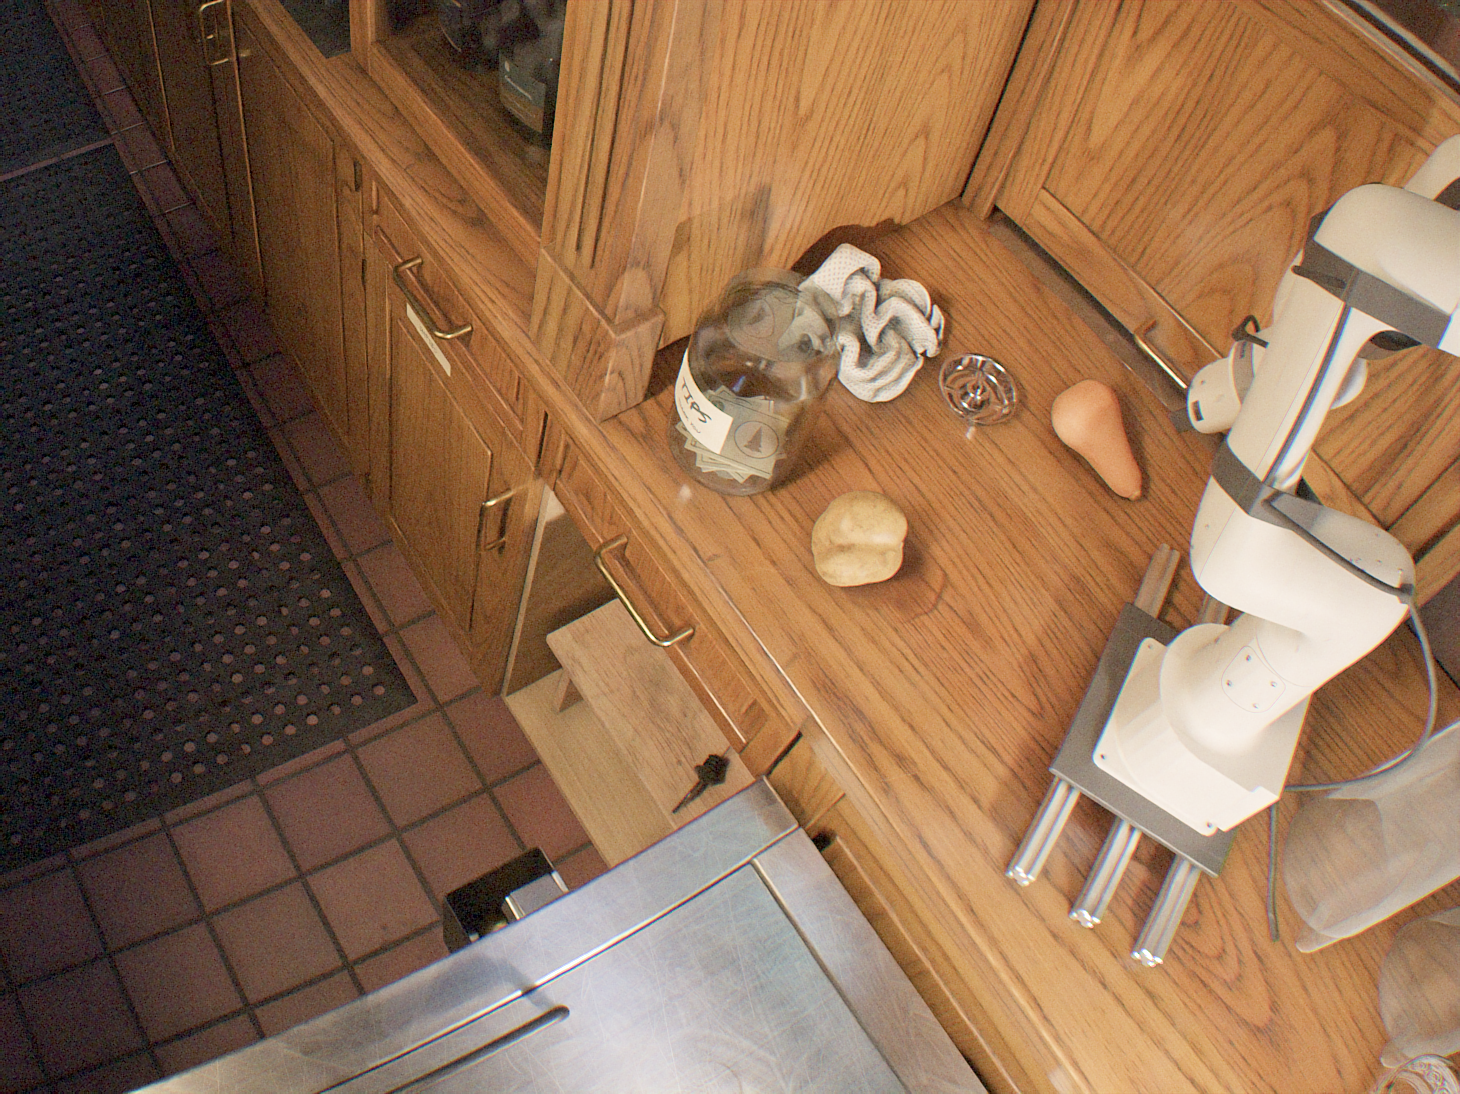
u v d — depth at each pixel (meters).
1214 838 0.620
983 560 0.851
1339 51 0.684
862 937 0.735
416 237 1.203
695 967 0.741
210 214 2.338
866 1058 0.665
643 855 0.811
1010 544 0.858
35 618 1.888
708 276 0.993
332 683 1.779
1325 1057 0.487
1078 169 1.001
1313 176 0.742
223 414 2.175
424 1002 0.739
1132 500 0.858
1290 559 0.510
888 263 1.096
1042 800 0.696
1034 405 0.956
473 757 1.683
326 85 1.338
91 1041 1.371
